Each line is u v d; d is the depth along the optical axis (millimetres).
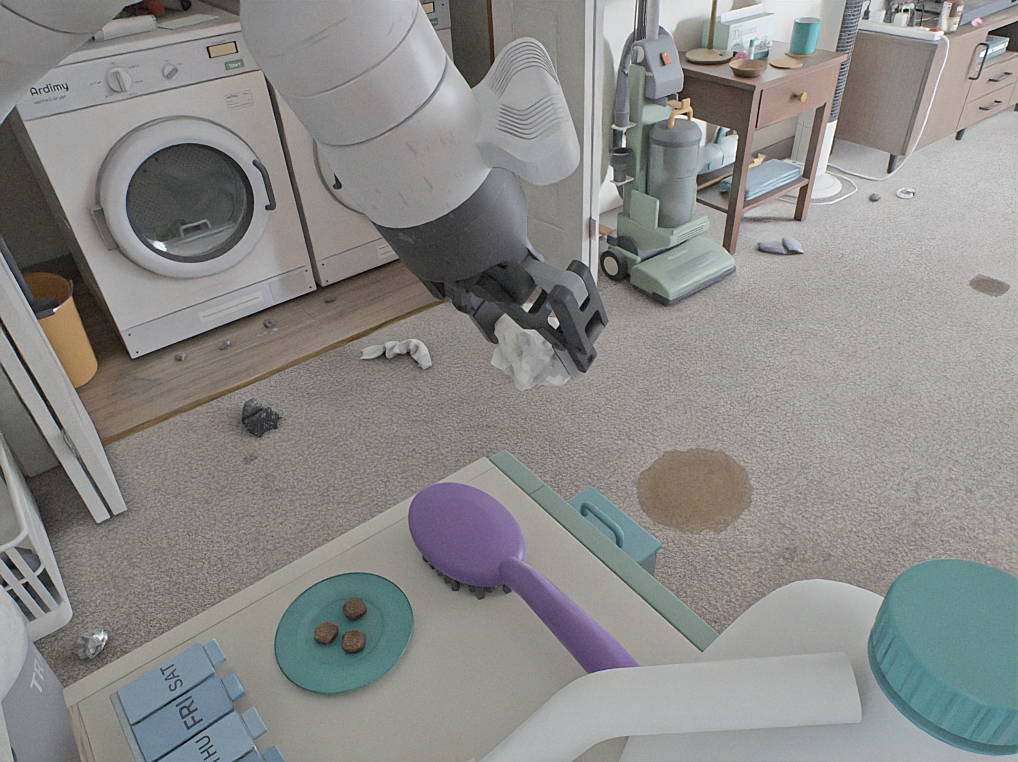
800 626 247
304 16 263
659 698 201
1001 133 3266
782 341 2103
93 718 446
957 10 2637
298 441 1868
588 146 2026
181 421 1956
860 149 3203
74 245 2134
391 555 533
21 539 1302
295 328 2290
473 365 2088
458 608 494
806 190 2611
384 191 325
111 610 1488
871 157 3126
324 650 469
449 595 503
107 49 1763
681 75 2106
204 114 1968
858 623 231
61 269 2601
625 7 2263
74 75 1746
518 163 321
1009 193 2785
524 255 383
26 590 1509
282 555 1578
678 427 1836
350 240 2427
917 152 3144
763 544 1535
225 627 492
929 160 3070
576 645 430
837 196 2841
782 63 2273
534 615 487
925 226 2610
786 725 197
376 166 314
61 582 1518
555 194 2203
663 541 1555
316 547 1591
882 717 192
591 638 428
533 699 441
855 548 1515
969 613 181
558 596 451
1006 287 2265
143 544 1623
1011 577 189
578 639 431
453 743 423
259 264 2270
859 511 1592
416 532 509
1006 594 185
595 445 1800
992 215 2651
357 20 268
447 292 448
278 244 2277
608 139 2487
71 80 1747
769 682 196
